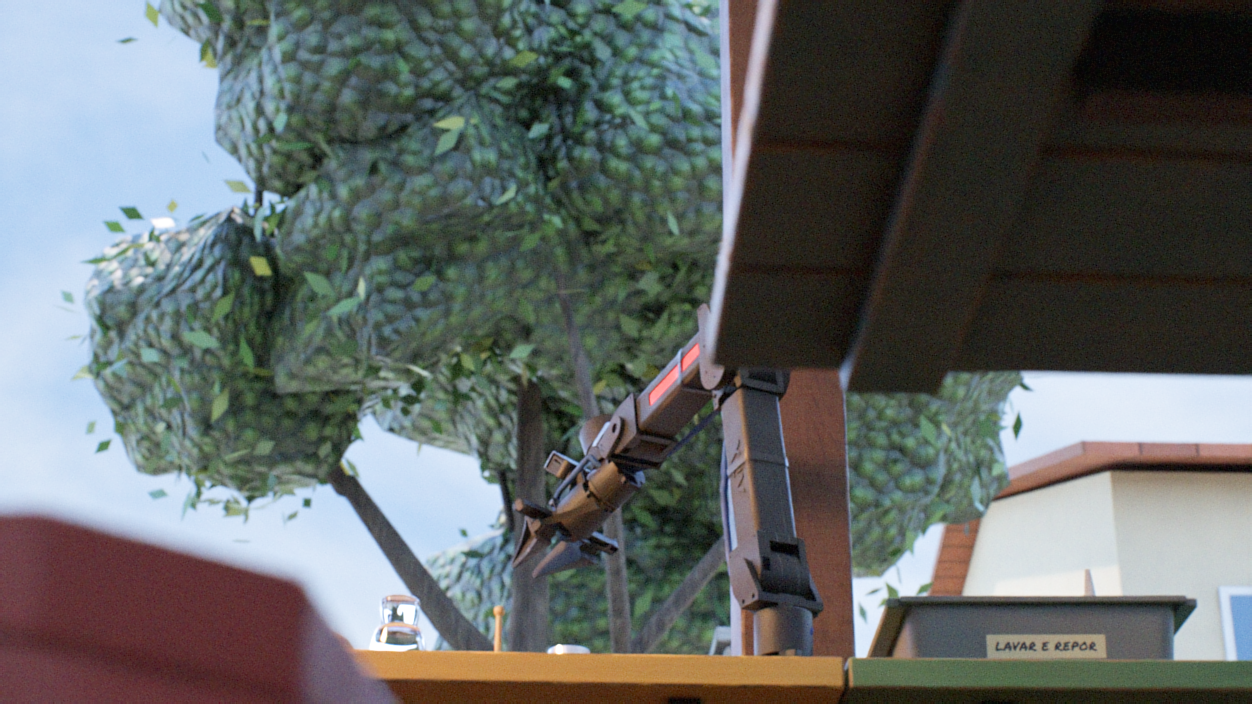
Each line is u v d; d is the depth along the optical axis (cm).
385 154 939.2
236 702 37.4
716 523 1134.8
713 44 989.8
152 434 1075.4
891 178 79.3
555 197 977.5
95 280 1105.1
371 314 947.2
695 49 972.8
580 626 1126.3
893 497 1102.7
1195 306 88.8
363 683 43.7
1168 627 225.8
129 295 1040.0
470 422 1223.7
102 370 1072.4
